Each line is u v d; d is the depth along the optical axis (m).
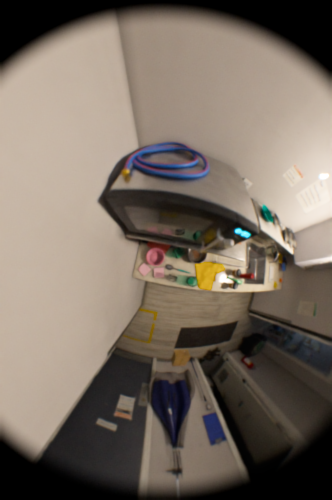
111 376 0.484
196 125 0.133
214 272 0.771
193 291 1.627
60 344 0.070
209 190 0.215
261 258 0.860
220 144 0.186
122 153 0.228
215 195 0.212
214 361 1.167
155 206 0.239
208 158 0.261
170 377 0.697
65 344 0.087
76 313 0.183
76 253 0.201
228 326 1.420
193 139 0.214
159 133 0.210
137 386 0.425
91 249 0.269
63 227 0.139
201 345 1.356
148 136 0.229
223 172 0.241
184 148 0.234
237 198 0.214
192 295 1.613
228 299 1.565
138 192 0.215
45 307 0.075
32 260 0.060
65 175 0.085
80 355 0.119
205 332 1.436
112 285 0.458
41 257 0.084
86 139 0.067
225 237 0.305
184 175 0.209
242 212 0.204
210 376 0.959
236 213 0.207
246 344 0.974
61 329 0.099
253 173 0.230
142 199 0.217
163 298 1.613
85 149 0.087
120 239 0.479
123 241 0.521
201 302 1.582
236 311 1.492
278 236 0.341
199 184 0.219
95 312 0.295
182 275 0.794
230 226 0.237
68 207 0.136
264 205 0.339
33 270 0.061
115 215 0.376
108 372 0.546
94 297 0.299
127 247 0.597
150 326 1.504
